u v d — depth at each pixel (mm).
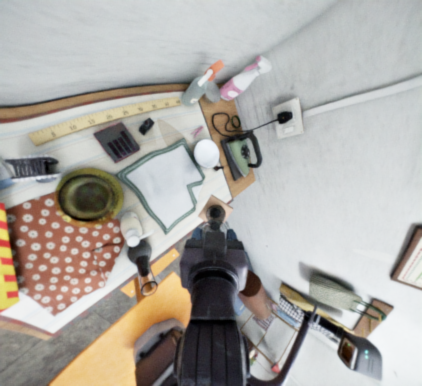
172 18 212
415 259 376
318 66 371
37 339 657
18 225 225
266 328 1538
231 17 252
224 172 653
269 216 934
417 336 491
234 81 500
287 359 292
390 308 512
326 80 377
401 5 217
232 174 679
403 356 591
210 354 72
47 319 258
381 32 242
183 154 493
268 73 495
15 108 213
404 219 373
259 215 1012
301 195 670
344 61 317
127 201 388
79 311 306
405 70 244
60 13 139
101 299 349
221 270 141
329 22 290
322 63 359
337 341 799
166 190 464
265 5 236
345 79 339
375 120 334
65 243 290
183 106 475
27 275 235
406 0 213
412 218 354
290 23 311
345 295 640
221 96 588
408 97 259
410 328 496
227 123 629
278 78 480
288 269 1074
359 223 510
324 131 462
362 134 378
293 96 478
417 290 415
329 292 704
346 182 485
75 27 157
